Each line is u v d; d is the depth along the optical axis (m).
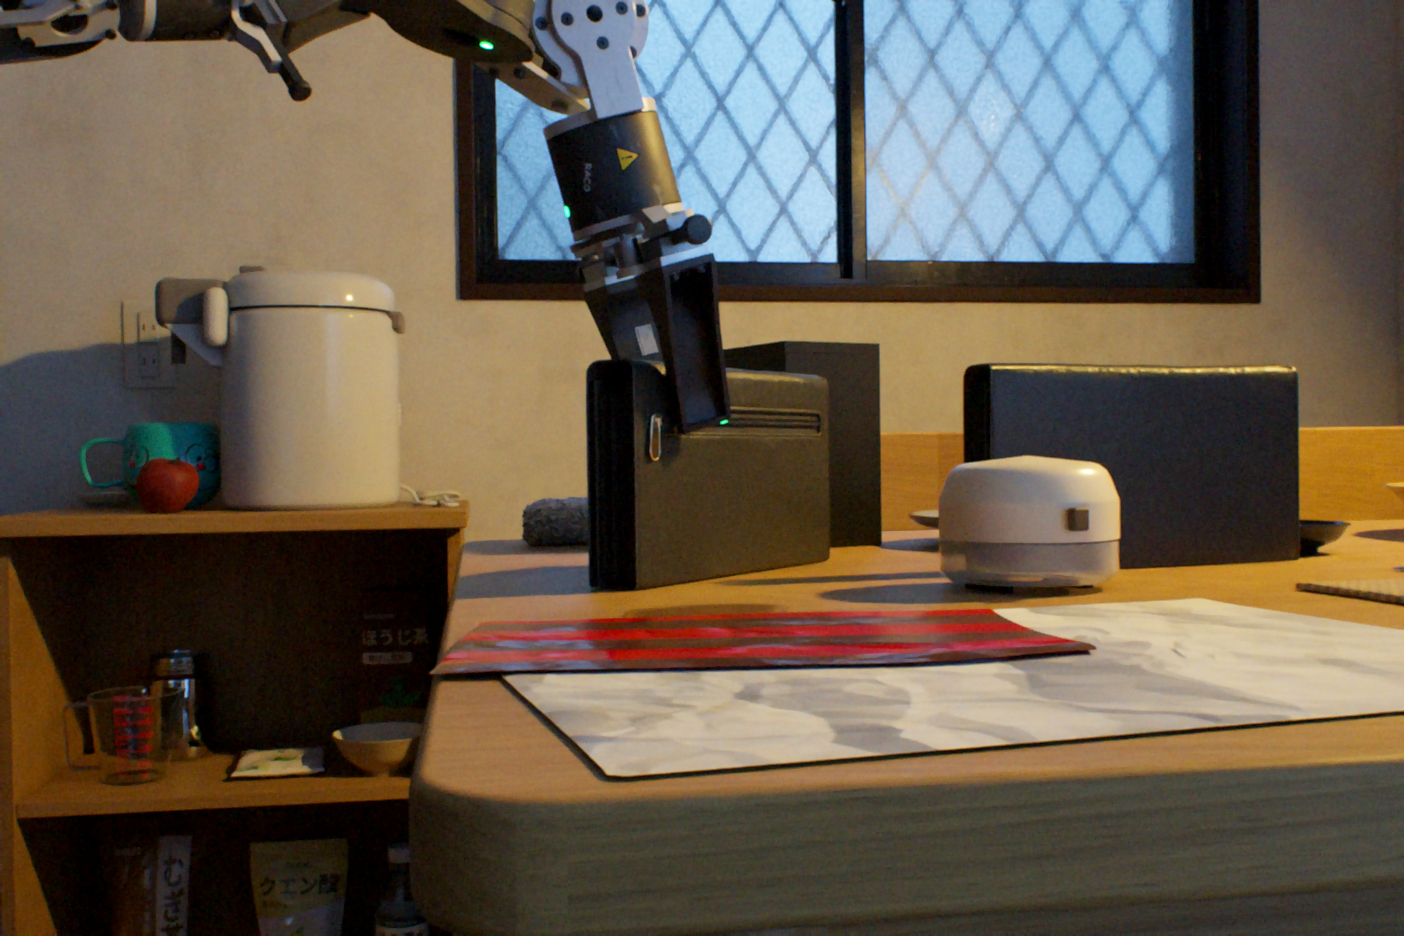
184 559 1.894
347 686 1.930
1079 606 0.543
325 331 1.651
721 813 0.261
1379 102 2.193
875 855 0.265
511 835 0.256
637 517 0.639
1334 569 0.706
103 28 0.776
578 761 0.288
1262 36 2.160
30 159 1.879
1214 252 2.230
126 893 1.771
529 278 2.059
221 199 1.919
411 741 1.689
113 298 1.898
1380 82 2.193
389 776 1.703
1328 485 1.364
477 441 1.977
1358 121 2.187
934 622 0.491
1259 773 0.279
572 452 1.998
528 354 1.987
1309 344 2.178
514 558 0.851
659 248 0.621
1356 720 0.320
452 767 0.283
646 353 0.720
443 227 1.967
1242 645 0.433
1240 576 0.675
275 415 1.643
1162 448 0.728
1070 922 0.335
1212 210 2.228
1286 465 0.753
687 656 0.415
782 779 0.270
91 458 1.896
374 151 1.951
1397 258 2.198
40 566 1.688
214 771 1.742
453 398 1.971
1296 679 0.369
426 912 0.269
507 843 0.257
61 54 0.780
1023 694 0.352
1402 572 0.685
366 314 1.683
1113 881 0.273
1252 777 0.278
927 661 0.399
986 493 0.603
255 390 1.646
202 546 1.897
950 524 0.619
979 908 0.270
